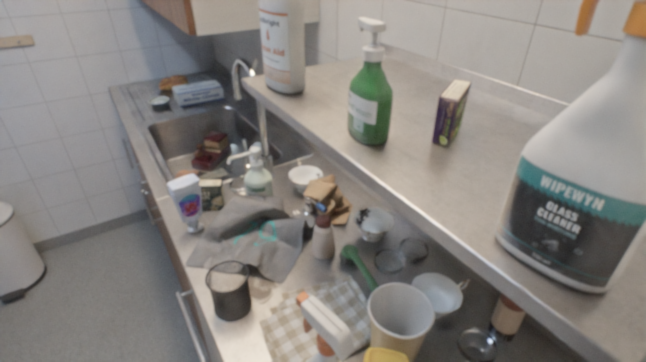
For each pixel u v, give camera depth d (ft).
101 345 5.678
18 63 5.779
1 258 6.031
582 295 1.077
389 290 2.310
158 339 5.766
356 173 1.696
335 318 1.631
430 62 2.743
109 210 7.628
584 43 1.883
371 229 3.365
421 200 1.454
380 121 1.741
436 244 3.229
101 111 6.702
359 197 3.864
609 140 0.901
